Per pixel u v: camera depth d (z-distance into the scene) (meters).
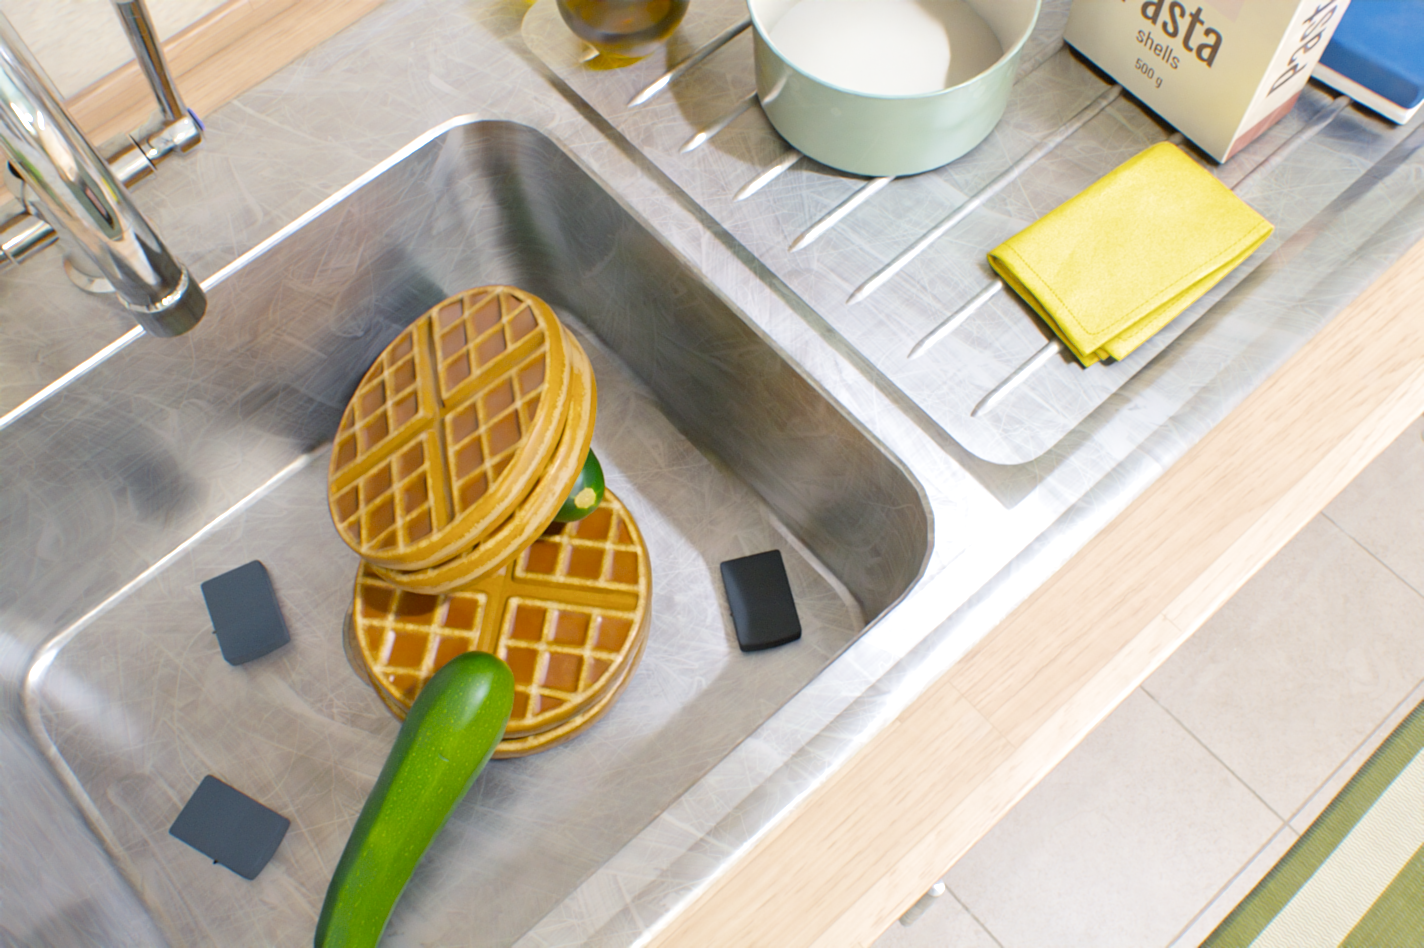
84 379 0.676
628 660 0.744
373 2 0.771
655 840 0.563
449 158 0.748
